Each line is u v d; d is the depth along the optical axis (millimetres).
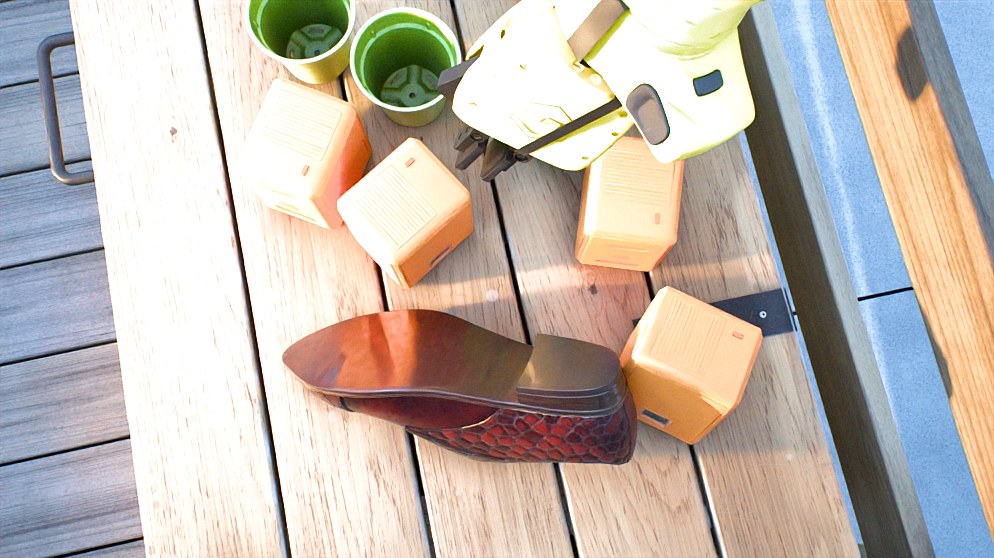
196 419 854
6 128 1536
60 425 1441
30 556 1402
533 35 539
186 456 847
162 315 873
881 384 923
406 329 824
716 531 840
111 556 1404
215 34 929
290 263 883
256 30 852
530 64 553
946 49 693
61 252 1495
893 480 905
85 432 1439
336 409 856
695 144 506
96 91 916
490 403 759
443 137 910
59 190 1516
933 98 688
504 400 757
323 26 930
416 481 846
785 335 873
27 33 1569
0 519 1412
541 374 748
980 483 737
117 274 880
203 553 831
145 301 875
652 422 823
